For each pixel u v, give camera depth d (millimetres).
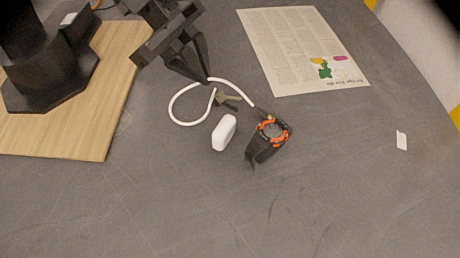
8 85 410
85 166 363
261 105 424
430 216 350
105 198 344
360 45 512
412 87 466
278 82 448
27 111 385
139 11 301
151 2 290
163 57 352
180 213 339
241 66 463
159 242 322
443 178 379
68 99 405
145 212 338
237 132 399
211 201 348
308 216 344
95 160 362
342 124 414
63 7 447
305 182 366
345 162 383
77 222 327
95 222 329
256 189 358
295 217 343
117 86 421
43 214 329
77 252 311
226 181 362
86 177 356
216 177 364
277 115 416
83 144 369
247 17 533
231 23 521
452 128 427
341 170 377
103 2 555
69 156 360
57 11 441
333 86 451
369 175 375
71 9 442
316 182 366
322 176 371
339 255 323
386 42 526
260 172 370
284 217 342
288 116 416
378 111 432
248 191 356
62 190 346
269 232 333
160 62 461
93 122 387
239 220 338
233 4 556
